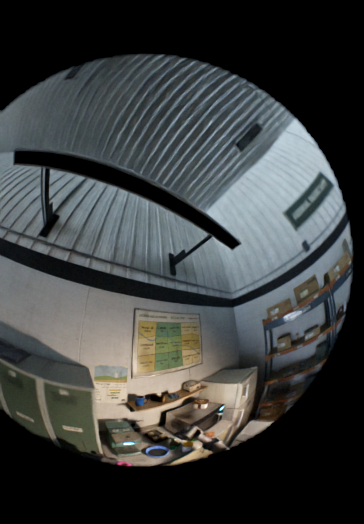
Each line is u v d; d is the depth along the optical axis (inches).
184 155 91.04
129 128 70.84
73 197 62.11
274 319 38.86
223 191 117.59
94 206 66.29
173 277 67.19
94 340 35.18
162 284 60.49
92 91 28.13
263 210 72.08
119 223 67.39
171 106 49.16
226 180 106.13
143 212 85.24
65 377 16.03
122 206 77.58
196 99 37.06
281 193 52.71
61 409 8.02
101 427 13.55
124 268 55.77
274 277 57.56
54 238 44.84
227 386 26.67
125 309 46.51
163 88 31.19
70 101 31.39
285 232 52.48
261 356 43.48
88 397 13.09
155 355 40.82
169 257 73.06
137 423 19.27
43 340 26.35
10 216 36.27
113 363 33.37
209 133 66.63
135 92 36.28
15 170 46.26
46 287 35.61
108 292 46.83
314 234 27.21
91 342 34.33
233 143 67.10
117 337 39.38
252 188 82.53
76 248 49.01
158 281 60.99
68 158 22.03
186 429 9.27
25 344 21.76
